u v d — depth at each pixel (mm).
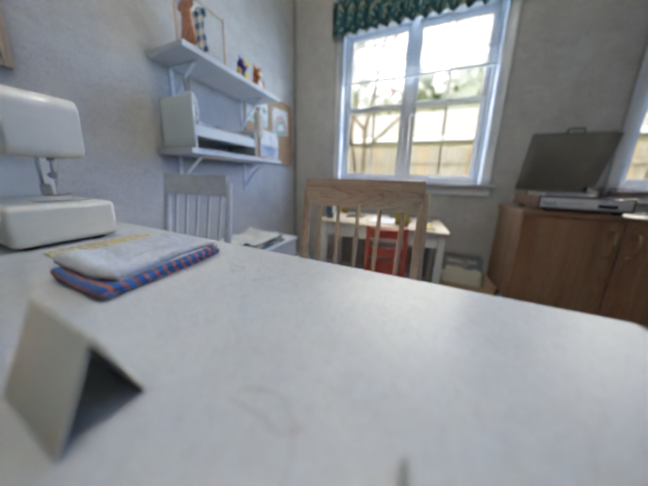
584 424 145
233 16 1501
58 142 448
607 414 152
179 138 1098
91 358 184
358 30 1961
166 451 124
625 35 1355
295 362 187
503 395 163
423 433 137
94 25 882
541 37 1504
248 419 142
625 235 1192
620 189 1443
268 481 113
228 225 859
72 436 130
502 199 1752
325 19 2060
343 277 350
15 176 526
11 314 237
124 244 397
